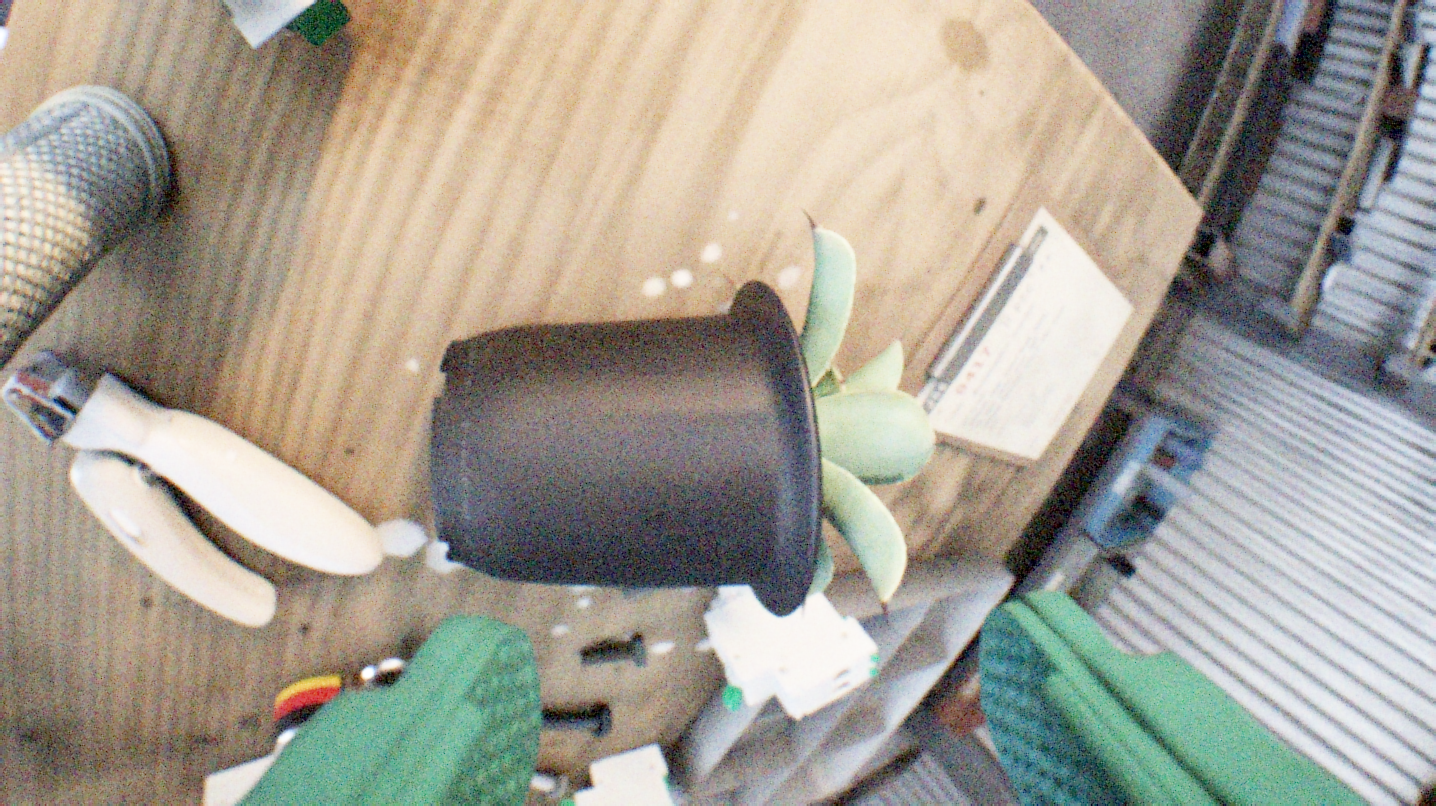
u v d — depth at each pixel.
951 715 1.518
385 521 0.202
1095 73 1.829
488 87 0.191
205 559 0.150
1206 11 2.168
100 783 0.134
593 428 0.157
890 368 0.221
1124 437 1.606
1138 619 1.721
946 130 0.306
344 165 0.171
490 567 0.145
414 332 0.195
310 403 0.178
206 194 0.147
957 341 0.340
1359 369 1.450
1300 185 1.974
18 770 0.113
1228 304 1.851
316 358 0.177
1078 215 0.396
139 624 0.145
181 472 0.136
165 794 0.153
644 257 0.237
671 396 0.169
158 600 0.149
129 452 0.127
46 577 0.122
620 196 0.226
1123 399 1.668
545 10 0.195
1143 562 1.828
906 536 0.404
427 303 0.196
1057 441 0.491
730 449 0.164
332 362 0.180
